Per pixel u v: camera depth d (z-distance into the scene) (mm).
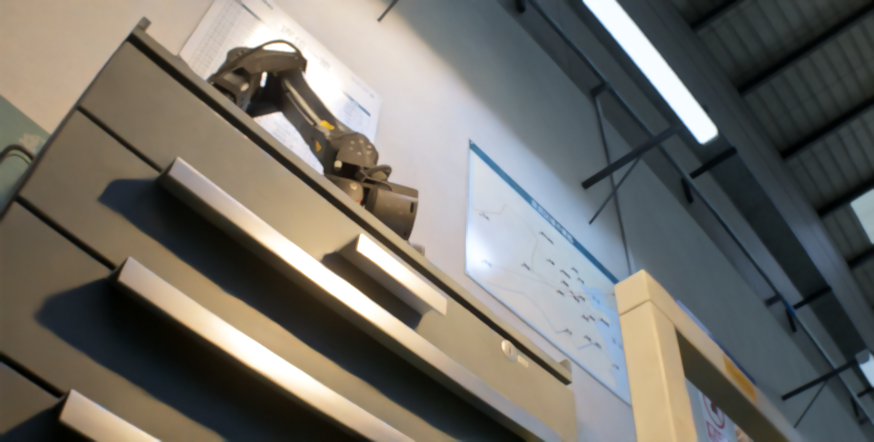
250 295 612
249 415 547
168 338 525
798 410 3887
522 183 2378
